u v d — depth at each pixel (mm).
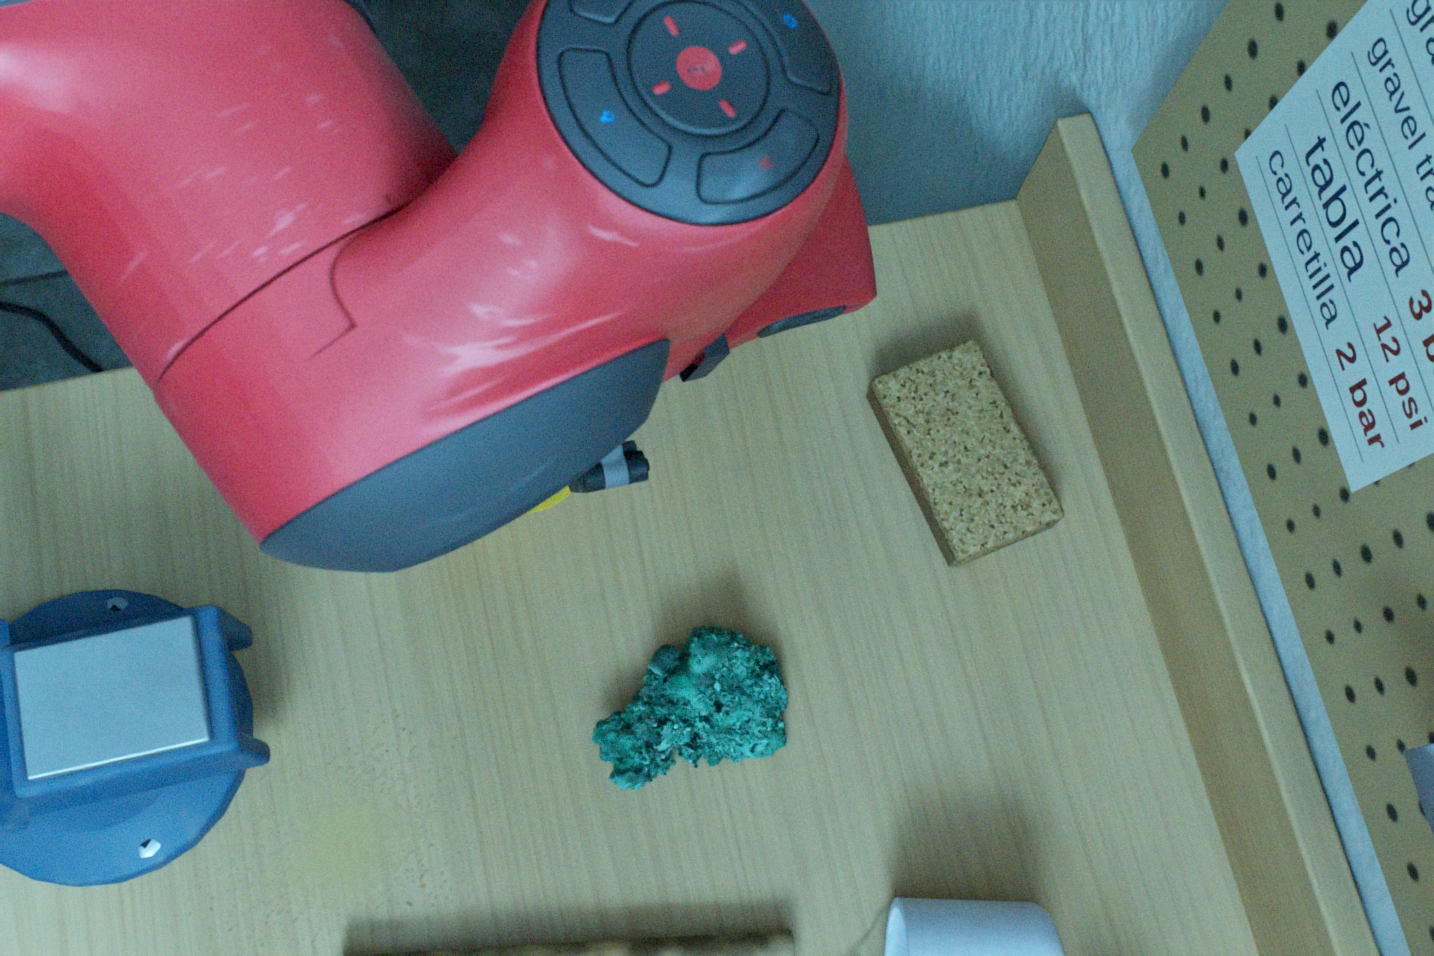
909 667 769
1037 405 814
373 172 332
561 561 777
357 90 339
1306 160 553
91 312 1755
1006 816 750
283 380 323
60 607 743
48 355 1737
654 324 346
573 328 327
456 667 759
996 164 936
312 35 337
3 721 655
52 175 330
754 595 776
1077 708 768
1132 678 773
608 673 761
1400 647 562
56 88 318
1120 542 794
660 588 775
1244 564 700
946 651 773
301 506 331
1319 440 588
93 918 716
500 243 313
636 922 728
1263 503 646
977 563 787
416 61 1869
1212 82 612
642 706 731
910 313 826
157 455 783
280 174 323
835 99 327
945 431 776
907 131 1112
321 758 743
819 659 768
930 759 757
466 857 732
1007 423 779
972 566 786
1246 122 592
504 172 309
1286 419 610
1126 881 744
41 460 779
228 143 321
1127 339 733
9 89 315
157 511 774
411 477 328
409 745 746
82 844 707
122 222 326
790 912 732
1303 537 617
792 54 320
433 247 316
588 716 755
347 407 322
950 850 744
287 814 734
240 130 322
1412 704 562
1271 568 686
